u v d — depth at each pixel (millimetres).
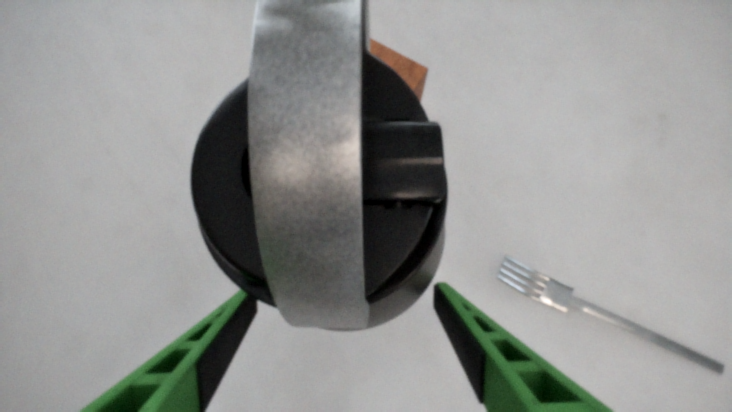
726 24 369
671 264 313
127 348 311
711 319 301
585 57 365
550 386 74
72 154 357
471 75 364
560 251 319
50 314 320
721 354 295
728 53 361
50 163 355
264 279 60
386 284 74
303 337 308
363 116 67
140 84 373
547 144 343
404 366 300
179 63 378
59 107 370
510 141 345
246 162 68
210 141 66
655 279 311
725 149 337
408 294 108
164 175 348
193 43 384
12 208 345
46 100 372
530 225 325
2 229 340
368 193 61
